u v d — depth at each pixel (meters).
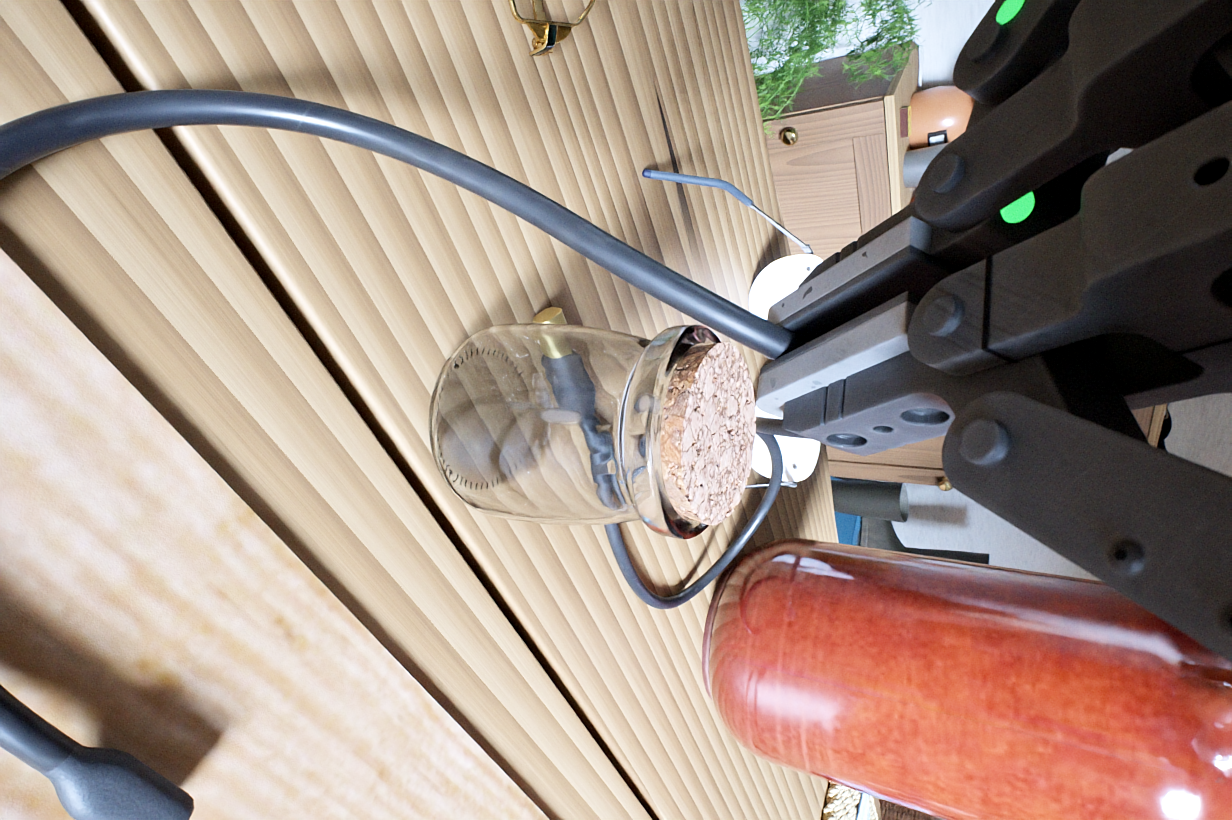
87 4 0.118
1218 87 0.071
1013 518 0.067
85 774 0.111
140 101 0.111
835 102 1.313
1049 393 0.073
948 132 1.361
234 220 0.143
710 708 0.384
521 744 0.232
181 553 0.131
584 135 0.245
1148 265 0.058
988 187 0.083
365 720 0.171
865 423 0.104
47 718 0.114
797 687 0.319
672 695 0.338
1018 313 0.074
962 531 2.394
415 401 0.184
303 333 0.163
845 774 0.320
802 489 0.524
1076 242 0.069
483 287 0.204
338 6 0.157
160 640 0.128
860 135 1.305
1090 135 0.074
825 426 0.108
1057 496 0.063
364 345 0.168
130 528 0.123
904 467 1.746
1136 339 0.081
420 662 0.190
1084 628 0.280
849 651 0.311
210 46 0.133
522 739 0.232
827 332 0.107
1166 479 0.055
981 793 0.283
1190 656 0.259
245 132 0.140
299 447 0.154
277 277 0.151
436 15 0.182
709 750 0.386
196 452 0.132
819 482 0.568
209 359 0.136
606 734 0.285
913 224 0.097
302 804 0.157
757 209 0.314
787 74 1.163
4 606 0.108
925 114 1.364
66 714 0.116
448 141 0.188
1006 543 2.344
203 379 0.135
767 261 0.423
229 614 0.140
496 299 0.209
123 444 0.121
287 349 0.150
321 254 0.157
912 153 1.354
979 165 0.086
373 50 0.166
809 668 0.317
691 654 0.356
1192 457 1.839
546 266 0.230
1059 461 0.064
